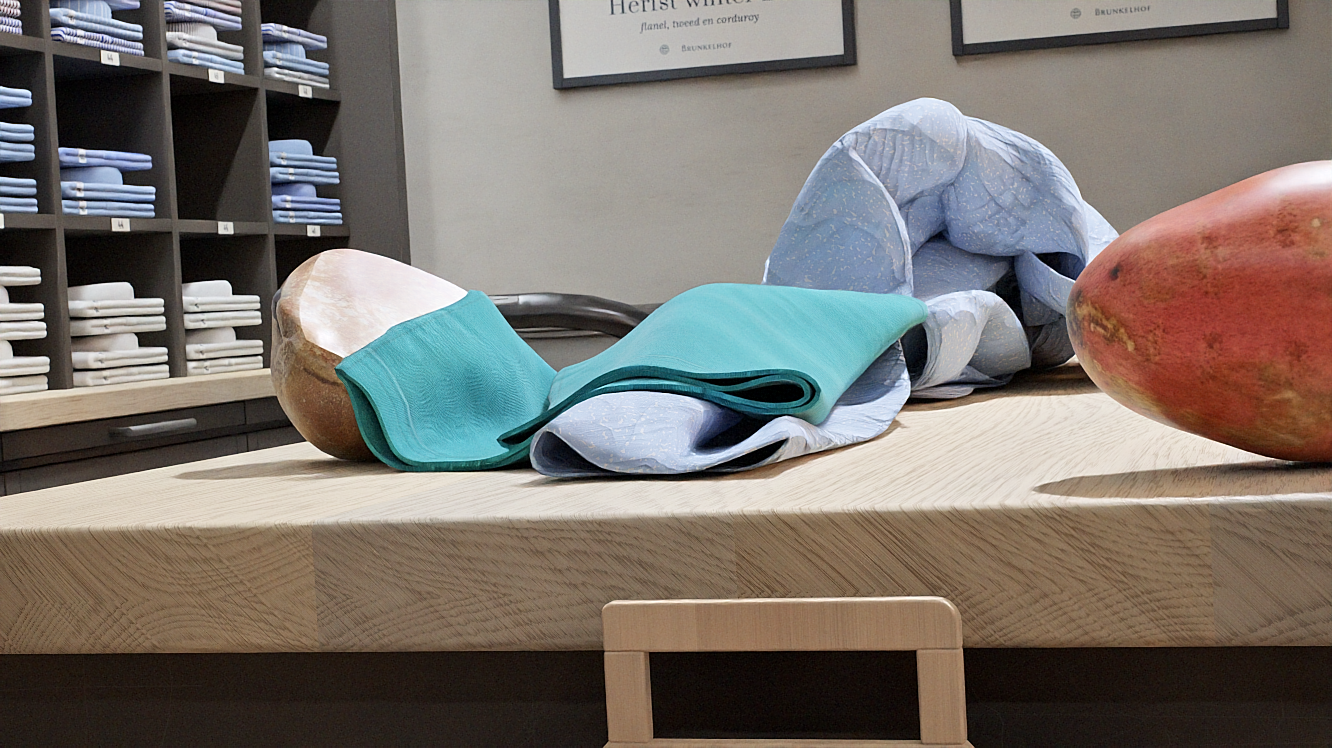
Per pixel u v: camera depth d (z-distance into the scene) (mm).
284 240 3813
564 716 670
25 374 2910
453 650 639
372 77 3750
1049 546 586
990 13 3577
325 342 861
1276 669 610
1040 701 629
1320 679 607
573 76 3785
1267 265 618
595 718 667
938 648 578
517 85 3824
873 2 3639
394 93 3748
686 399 771
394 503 691
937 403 1090
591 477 750
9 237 2906
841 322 952
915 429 906
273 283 3487
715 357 818
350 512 668
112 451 2855
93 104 3209
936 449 792
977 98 3599
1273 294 618
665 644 599
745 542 610
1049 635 587
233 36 3480
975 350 1131
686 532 614
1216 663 614
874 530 599
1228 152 3491
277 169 3534
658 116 3754
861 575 601
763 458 763
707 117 3730
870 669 642
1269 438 628
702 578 614
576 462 764
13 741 726
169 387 2929
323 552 646
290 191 3602
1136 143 3531
